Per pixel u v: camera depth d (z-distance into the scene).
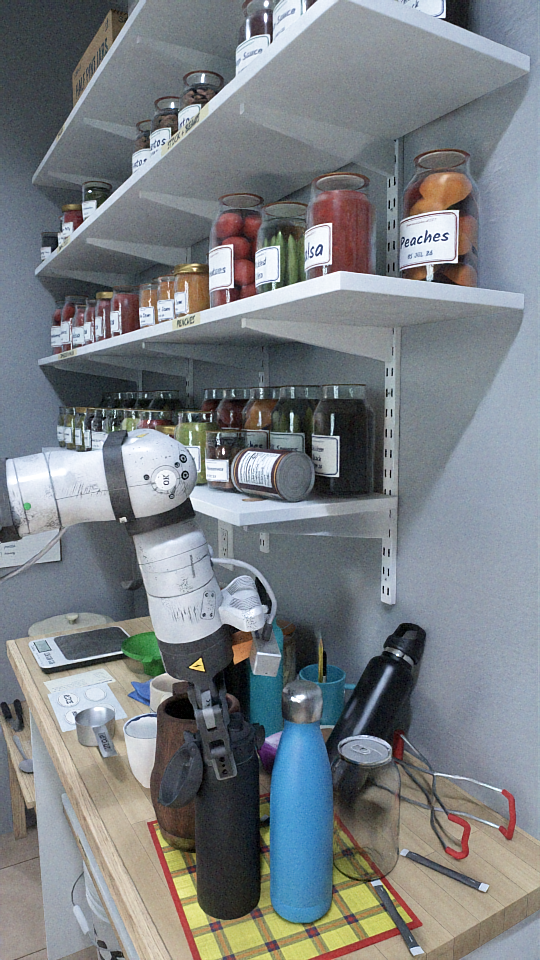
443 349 0.914
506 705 0.853
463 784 0.930
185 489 0.574
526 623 0.818
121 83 1.328
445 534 0.934
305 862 0.663
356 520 0.988
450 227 0.756
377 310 0.789
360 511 0.966
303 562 1.276
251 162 1.043
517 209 0.788
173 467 0.562
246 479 0.978
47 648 1.416
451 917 0.693
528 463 0.801
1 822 2.104
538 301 0.772
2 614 2.043
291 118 0.862
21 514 0.535
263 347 1.336
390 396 1.001
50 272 1.939
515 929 0.735
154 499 0.565
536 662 0.807
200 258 1.606
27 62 1.910
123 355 1.583
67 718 1.142
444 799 0.907
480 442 0.866
